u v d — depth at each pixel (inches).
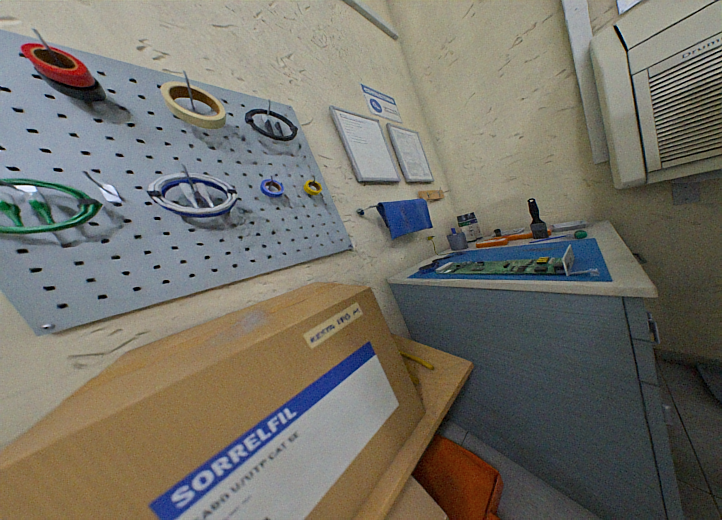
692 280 24.67
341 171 23.84
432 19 32.50
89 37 12.32
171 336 11.85
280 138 16.99
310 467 8.23
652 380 11.03
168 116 13.70
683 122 17.31
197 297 13.88
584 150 26.63
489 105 31.77
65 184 10.59
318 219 20.14
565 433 16.17
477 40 29.71
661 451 12.06
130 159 12.25
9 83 9.93
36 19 11.14
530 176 31.71
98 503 4.97
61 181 10.52
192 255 13.50
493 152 33.91
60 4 11.77
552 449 17.74
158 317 12.55
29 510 4.41
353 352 10.35
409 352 20.24
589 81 23.30
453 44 31.89
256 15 19.63
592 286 11.08
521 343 15.72
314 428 8.54
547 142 28.81
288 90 20.75
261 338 7.84
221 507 6.36
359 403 10.14
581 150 26.82
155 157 12.99
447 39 32.17
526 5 25.20
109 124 11.90
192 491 6.01
